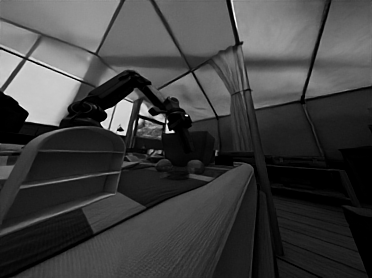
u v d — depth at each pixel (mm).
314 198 1132
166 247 64
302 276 396
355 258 470
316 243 547
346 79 1277
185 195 123
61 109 1360
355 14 887
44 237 56
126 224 71
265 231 275
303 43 1107
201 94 1995
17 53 1160
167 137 385
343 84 1329
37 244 52
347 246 533
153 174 226
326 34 1020
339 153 1276
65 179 82
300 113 1590
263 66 1359
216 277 78
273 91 1618
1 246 50
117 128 1783
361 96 1294
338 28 972
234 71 896
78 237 56
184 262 63
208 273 69
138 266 52
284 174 1511
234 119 780
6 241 53
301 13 949
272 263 195
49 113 1278
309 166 1077
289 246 526
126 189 131
